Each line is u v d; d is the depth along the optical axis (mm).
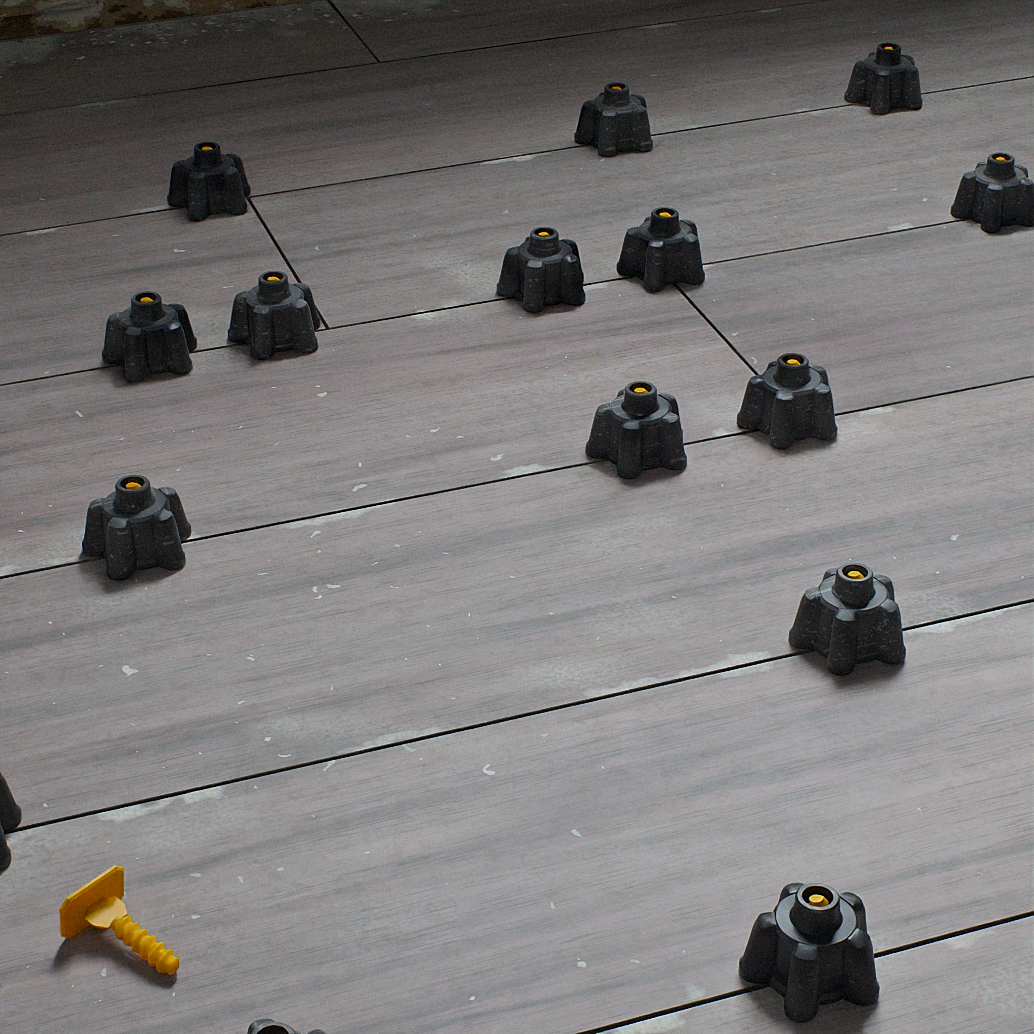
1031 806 1033
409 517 1237
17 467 1282
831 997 928
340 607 1167
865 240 1515
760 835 1018
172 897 986
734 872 997
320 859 1006
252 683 1114
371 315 1431
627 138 1634
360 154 1635
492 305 1441
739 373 1366
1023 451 1290
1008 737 1075
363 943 962
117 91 1735
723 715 1090
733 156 1628
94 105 1713
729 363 1377
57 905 983
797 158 1625
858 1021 923
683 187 1585
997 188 1512
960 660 1125
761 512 1239
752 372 1367
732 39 1816
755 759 1062
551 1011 928
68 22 1835
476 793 1043
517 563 1199
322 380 1363
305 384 1359
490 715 1091
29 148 1648
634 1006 930
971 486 1259
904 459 1283
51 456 1292
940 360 1378
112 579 1189
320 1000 934
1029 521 1229
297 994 937
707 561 1199
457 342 1401
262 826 1025
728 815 1029
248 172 1611
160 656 1133
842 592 1115
